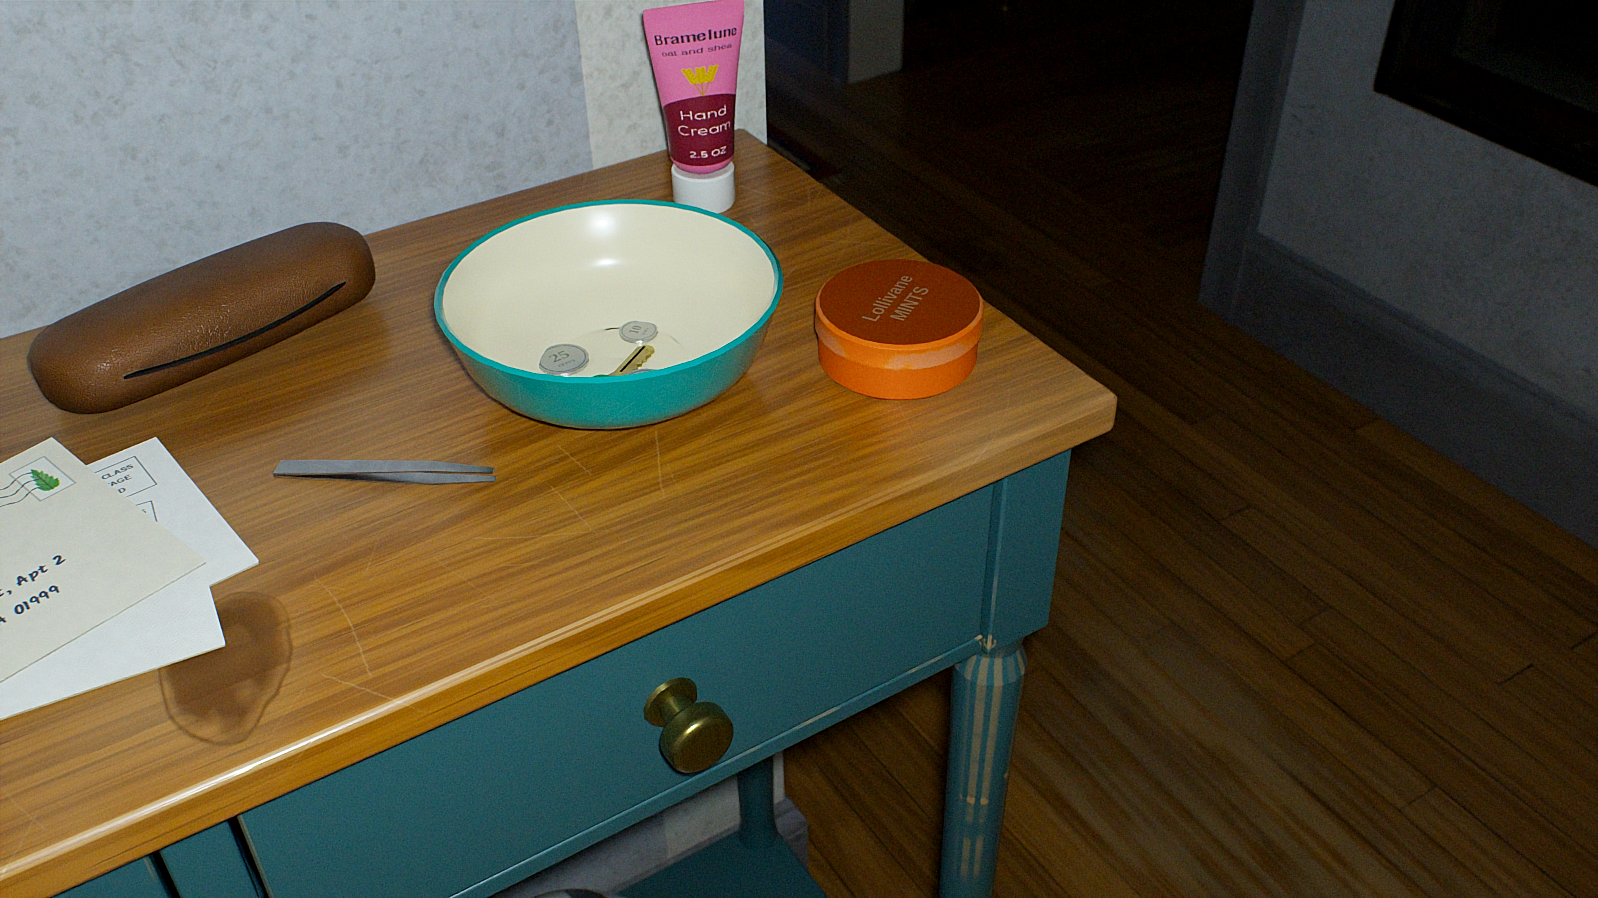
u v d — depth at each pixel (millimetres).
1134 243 2326
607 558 557
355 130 734
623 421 586
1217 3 3135
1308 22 1852
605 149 821
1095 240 2336
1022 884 1376
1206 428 1937
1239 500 1818
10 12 622
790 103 2760
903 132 2655
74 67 647
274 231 739
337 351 673
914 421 624
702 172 756
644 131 829
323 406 638
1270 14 1884
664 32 717
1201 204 2426
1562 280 1672
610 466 602
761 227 760
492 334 648
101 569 550
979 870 848
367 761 528
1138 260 2284
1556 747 1499
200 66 677
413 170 763
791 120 2701
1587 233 1625
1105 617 1657
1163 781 1471
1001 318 688
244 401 642
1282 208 1996
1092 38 2991
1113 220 2387
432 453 611
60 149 662
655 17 713
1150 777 1475
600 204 677
